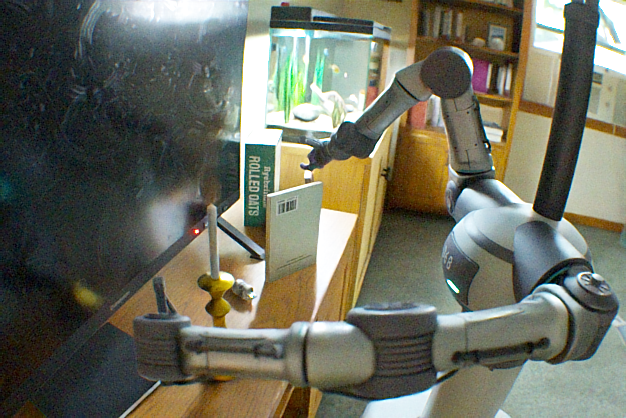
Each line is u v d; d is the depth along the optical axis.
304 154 1.268
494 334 0.347
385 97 0.698
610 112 2.256
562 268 0.430
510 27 2.306
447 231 2.408
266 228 0.782
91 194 0.481
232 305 0.745
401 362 0.324
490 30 2.249
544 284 0.429
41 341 0.397
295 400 0.906
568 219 2.694
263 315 0.728
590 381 1.226
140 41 0.510
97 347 0.569
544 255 0.447
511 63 2.246
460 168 0.687
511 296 0.482
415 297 1.765
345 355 0.323
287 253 0.833
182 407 0.506
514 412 1.134
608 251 2.282
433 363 0.336
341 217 1.144
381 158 1.636
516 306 0.378
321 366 0.317
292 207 0.798
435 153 2.393
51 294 0.418
